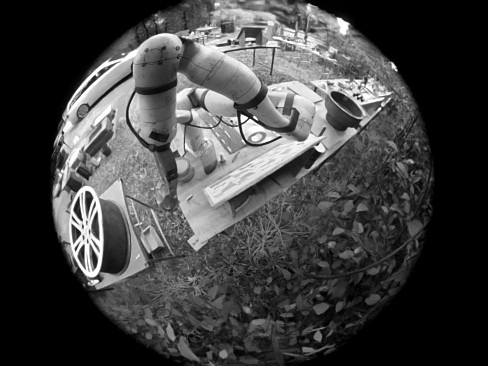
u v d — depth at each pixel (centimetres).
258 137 75.3
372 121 208.6
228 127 81.1
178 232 130.2
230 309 43.5
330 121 84.5
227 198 36.6
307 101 27.3
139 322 35.4
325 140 78.3
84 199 44.5
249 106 23.4
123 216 64.4
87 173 141.1
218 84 18.4
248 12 677.2
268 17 755.4
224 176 67.3
